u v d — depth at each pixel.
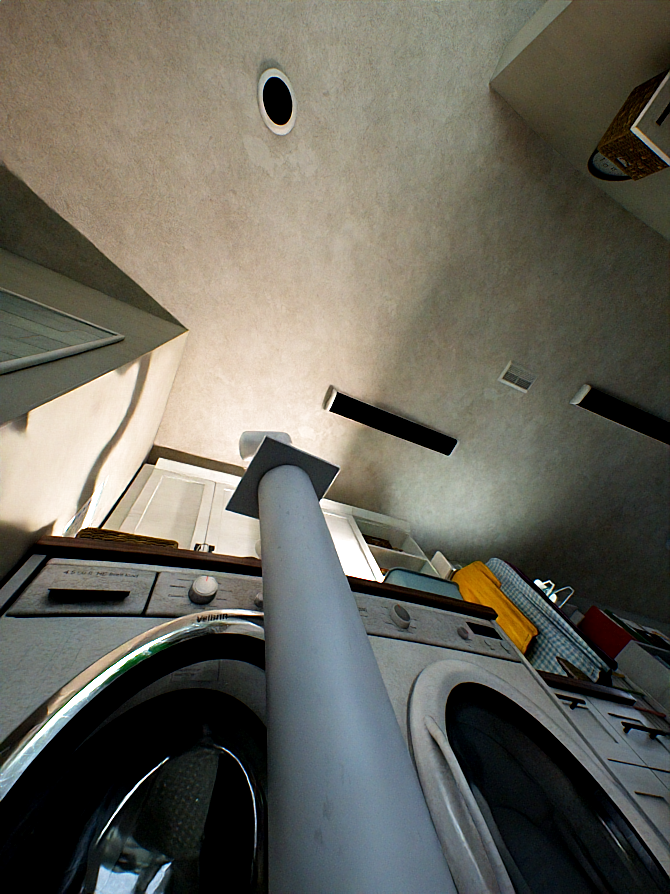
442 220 2.137
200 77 1.689
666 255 2.605
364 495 2.807
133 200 1.769
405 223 2.089
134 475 1.910
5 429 0.510
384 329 2.296
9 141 1.643
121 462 1.392
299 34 1.723
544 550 3.602
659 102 1.553
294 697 0.356
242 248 1.929
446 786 0.688
